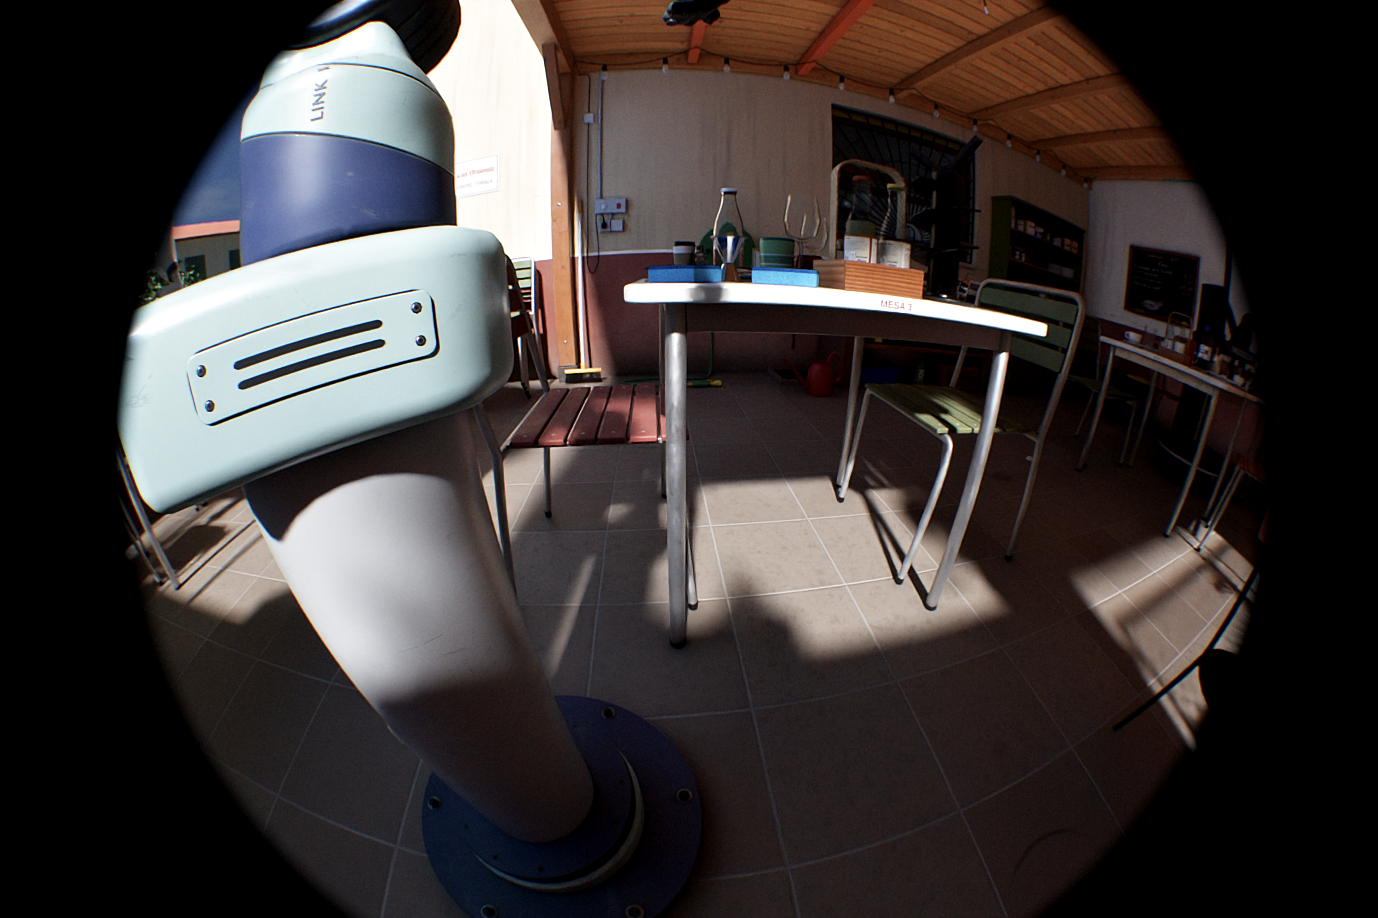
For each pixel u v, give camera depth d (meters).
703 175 2.536
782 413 2.315
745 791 0.563
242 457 0.098
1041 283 3.000
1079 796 0.381
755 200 2.644
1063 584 0.934
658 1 1.386
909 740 0.617
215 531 1.036
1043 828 0.360
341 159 0.110
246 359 0.090
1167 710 0.433
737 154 2.480
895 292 0.578
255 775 0.350
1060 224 2.599
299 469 0.137
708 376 3.021
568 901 0.342
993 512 1.337
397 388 0.143
